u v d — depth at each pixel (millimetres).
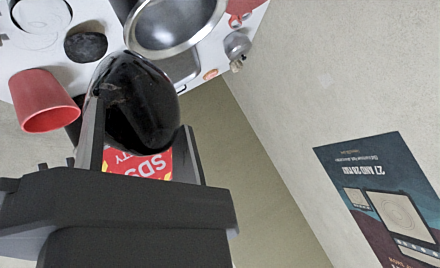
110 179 109
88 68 560
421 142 534
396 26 458
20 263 1302
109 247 96
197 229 124
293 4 669
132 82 159
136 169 890
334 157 872
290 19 711
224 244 129
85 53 434
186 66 836
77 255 88
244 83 1284
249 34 880
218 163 1494
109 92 159
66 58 492
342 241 1190
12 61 427
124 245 100
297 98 895
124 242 100
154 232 110
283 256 1477
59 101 460
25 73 457
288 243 1490
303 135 997
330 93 719
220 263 122
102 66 176
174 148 190
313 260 1496
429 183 569
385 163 662
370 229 902
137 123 156
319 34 640
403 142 575
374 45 517
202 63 896
